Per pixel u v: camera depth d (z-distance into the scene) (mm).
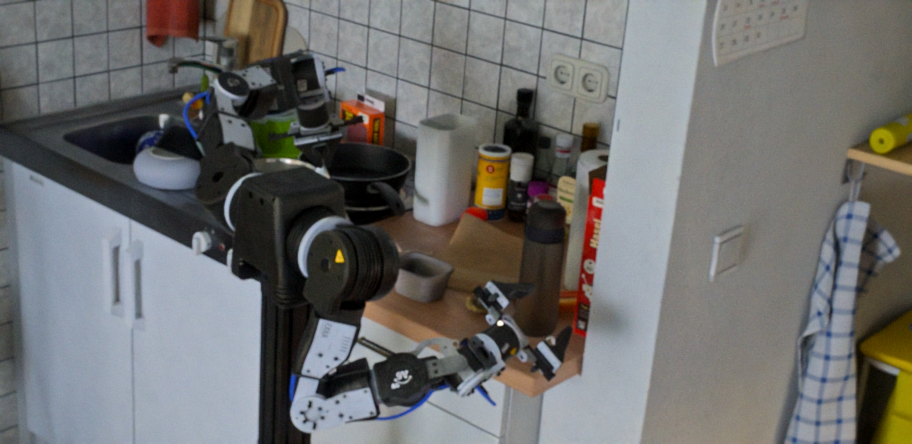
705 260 2114
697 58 1896
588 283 2212
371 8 3013
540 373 2111
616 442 2171
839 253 2491
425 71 2946
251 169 1965
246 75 2159
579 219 2355
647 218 2021
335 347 1790
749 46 1992
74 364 3089
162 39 3338
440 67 2912
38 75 3114
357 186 2682
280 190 1819
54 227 3001
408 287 2325
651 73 1953
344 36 3096
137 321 2820
